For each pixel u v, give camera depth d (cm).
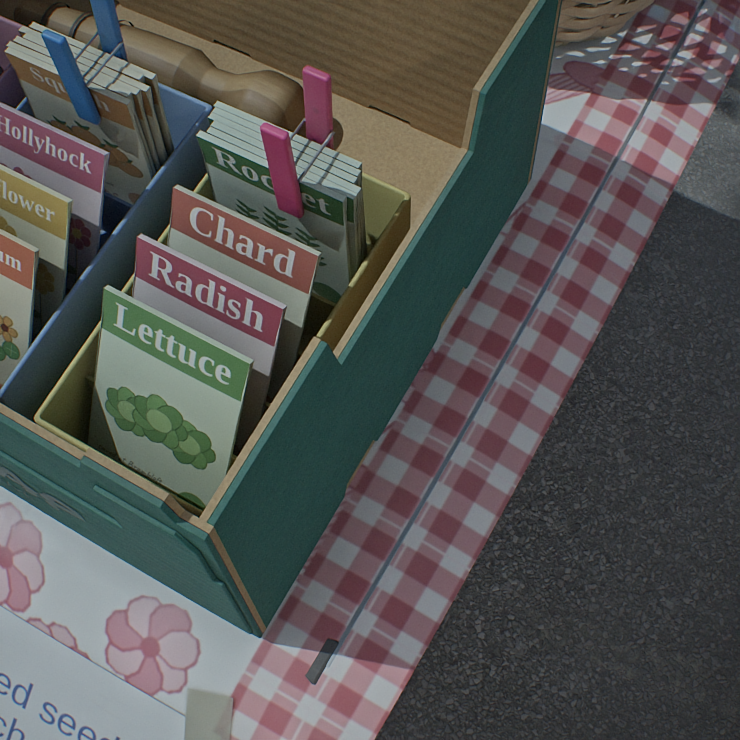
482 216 57.4
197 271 50.8
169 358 50.9
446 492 57.9
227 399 50.6
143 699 55.2
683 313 140.0
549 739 119.3
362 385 50.2
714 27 70.4
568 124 66.9
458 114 62.8
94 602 55.9
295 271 51.9
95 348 54.2
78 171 54.7
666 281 141.9
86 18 66.7
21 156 55.9
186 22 68.6
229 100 63.3
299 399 42.0
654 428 133.8
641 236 64.5
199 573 44.7
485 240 61.0
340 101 67.1
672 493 130.5
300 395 41.9
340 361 45.4
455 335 61.3
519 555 127.9
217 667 54.5
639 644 123.3
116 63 54.0
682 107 67.9
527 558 127.7
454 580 56.6
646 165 66.0
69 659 56.2
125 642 55.4
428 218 48.1
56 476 44.9
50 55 50.7
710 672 121.7
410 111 64.9
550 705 120.9
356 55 62.9
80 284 54.8
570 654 123.1
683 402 135.1
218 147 52.0
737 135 151.1
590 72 68.5
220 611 51.8
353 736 53.2
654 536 128.4
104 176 54.2
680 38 69.7
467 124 48.4
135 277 52.9
